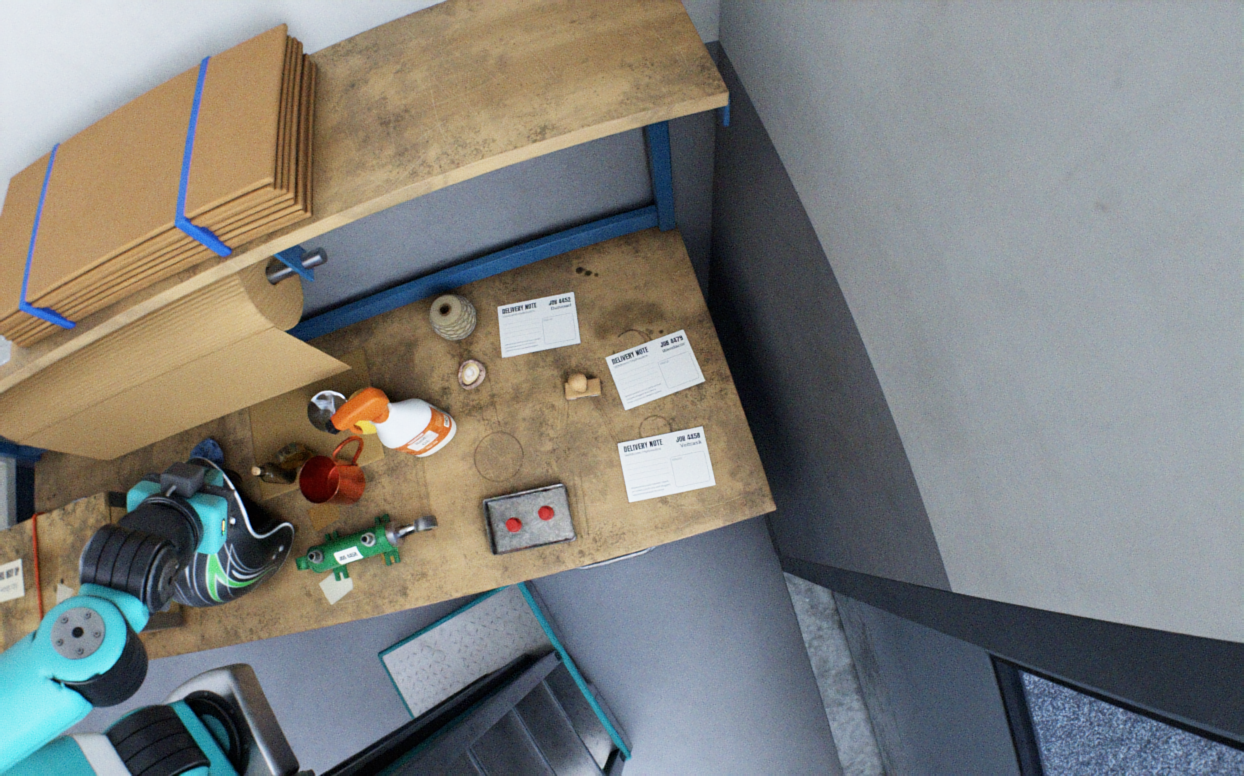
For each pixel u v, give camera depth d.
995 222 0.315
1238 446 0.183
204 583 0.798
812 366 0.815
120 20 0.397
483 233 1.006
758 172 0.761
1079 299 0.264
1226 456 0.190
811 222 0.632
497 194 0.911
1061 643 0.354
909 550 0.627
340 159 0.456
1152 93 0.175
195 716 0.587
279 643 1.819
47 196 0.416
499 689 1.246
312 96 0.472
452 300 1.010
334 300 1.049
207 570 0.794
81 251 0.390
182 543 0.417
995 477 0.402
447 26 0.485
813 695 1.672
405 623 1.812
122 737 0.454
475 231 0.992
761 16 0.541
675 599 1.775
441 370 1.064
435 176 0.442
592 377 1.039
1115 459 0.266
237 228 0.425
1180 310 0.199
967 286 0.370
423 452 0.992
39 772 0.324
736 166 0.859
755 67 0.619
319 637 1.817
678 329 1.048
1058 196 0.254
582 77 0.454
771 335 1.004
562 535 0.975
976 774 0.859
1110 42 0.184
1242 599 0.189
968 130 0.307
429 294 1.071
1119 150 0.204
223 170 0.390
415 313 1.096
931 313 0.433
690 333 1.044
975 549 0.462
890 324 0.516
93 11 0.374
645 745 1.672
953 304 0.396
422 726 0.928
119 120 0.427
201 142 0.402
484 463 1.017
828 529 1.002
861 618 1.441
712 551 1.802
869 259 0.516
